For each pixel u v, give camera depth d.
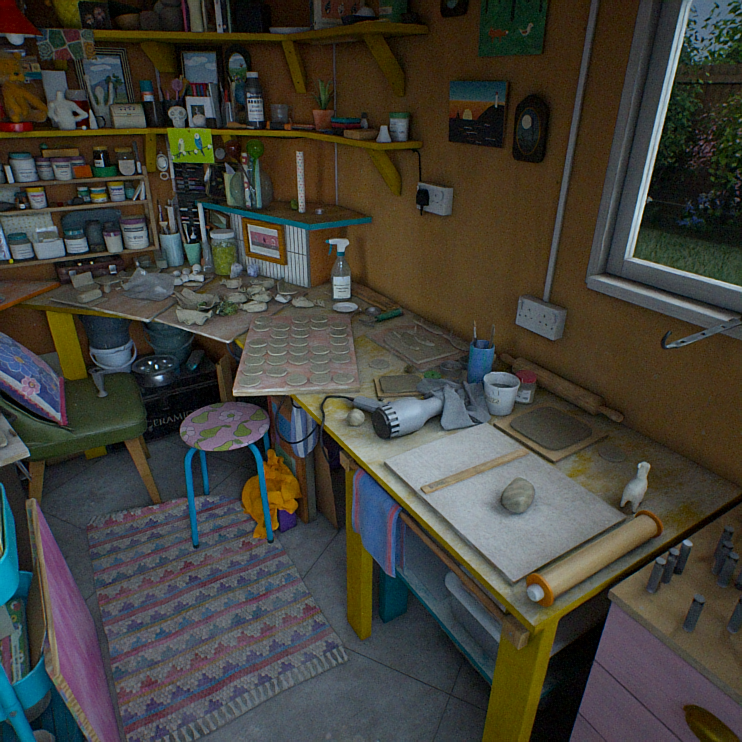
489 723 1.187
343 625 1.784
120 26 2.137
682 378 1.302
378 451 1.348
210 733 1.483
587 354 1.517
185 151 2.288
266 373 1.651
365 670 1.648
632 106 1.255
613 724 1.068
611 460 1.322
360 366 1.752
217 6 2.027
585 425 1.434
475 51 1.594
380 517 1.341
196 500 2.239
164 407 2.630
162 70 2.350
